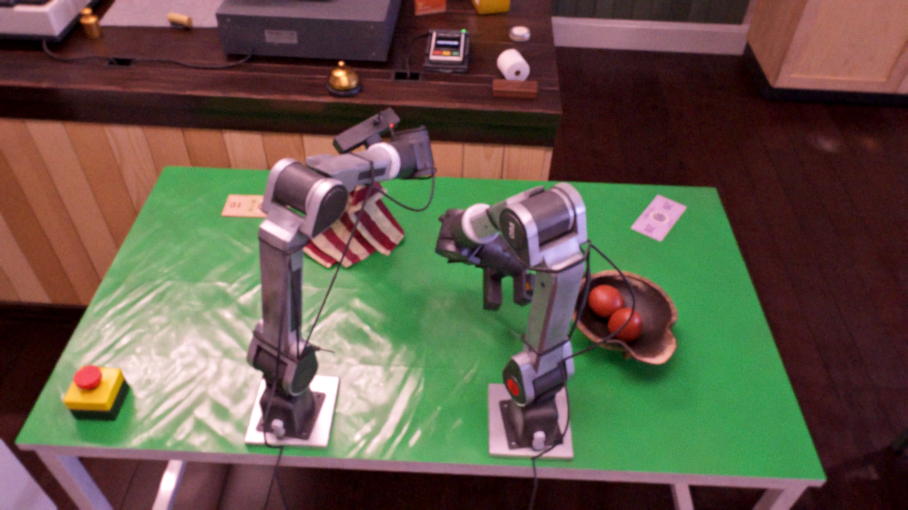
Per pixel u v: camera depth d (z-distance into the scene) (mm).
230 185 1566
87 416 1119
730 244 1458
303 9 1636
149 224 1467
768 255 2555
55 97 1598
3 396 2057
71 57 1675
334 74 1558
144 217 1483
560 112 1544
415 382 1193
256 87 1594
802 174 2911
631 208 1535
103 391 1104
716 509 1849
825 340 2272
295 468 1910
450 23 1842
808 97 3321
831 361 2210
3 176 1825
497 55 1723
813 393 2121
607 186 1590
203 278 1358
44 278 2102
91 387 1090
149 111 1634
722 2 3464
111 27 1789
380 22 1607
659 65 3546
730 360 1240
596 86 3386
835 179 2891
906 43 3031
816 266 2518
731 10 3489
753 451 1110
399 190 1565
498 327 1284
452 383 1193
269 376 1032
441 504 1844
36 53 1686
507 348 1249
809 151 3031
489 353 1240
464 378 1201
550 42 1777
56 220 1925
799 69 3151
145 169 1776
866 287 2448
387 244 1421
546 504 1850
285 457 1094
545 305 893
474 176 1728
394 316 1298
